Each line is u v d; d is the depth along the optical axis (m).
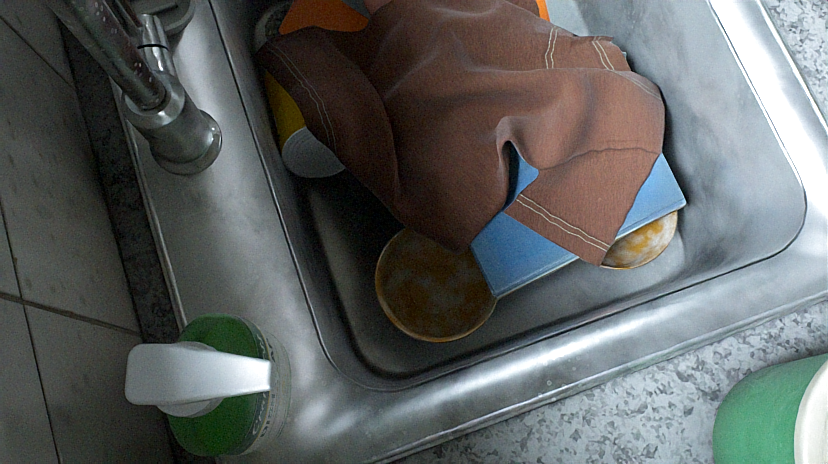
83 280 0.424
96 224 0.481
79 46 0.551
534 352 0.491
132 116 0.449
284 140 0.634
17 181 0.380
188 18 0.529
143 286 0.505
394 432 0.478
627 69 0.657
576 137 0.598
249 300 0.500
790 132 0.531
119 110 0.535
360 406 0.482
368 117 0.635
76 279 0.414
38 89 0.460
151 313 0.501
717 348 0.495
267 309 0.498
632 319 0.497
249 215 0.515
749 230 0.587
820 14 0.559
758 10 0.556
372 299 0.688
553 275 0.694
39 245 0.380
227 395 0.276
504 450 0.478
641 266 0.696
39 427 0.315
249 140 0.529
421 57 0.652
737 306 0.499
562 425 0.482
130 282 0.506
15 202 0.369
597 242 0.613
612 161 0.615
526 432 0.481
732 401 0.465
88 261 0.443
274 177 0.550
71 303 0.395
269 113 0.685
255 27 0.756
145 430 0.441
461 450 0.478
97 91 0.542
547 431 0.481
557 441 0.480
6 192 0.363
